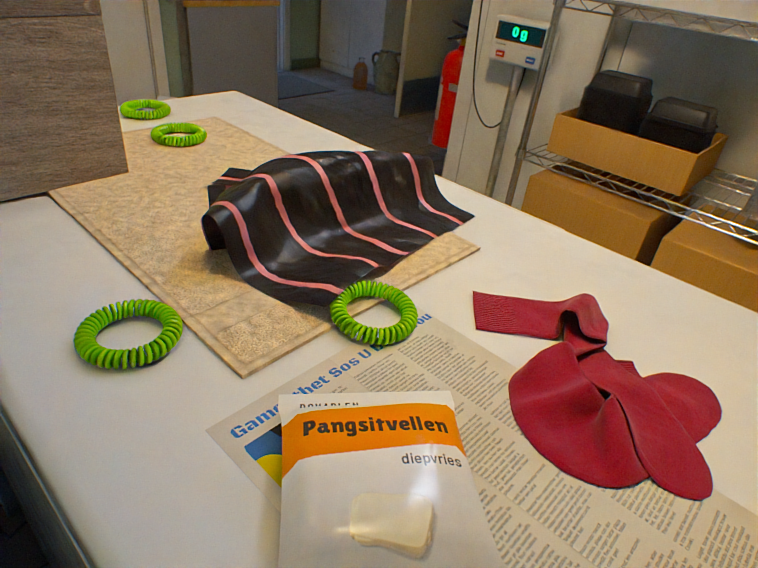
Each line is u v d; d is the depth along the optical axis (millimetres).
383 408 322
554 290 512
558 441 350
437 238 569
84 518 283
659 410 379
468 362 412
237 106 912
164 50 2702
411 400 347
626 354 439
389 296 455
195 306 432
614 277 544
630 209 1563
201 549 272
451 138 2414
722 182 1730
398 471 280
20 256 475
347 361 400
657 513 315
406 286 486
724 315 503
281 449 328
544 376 384
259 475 311
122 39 2538
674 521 311
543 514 307
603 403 359
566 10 1880
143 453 316
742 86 1606
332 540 247
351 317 423
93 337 381
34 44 509
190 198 594
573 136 1614
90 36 541
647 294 522
